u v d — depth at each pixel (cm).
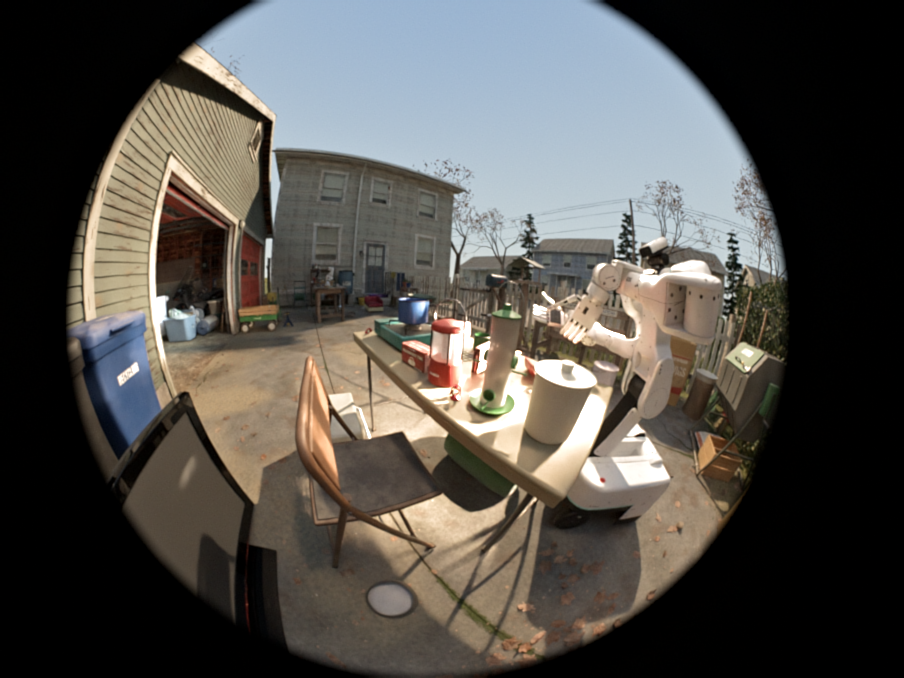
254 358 206.6
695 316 14.9
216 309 321.0
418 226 861.8
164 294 281.9
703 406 59.8
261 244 471.6
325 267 685.4
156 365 59.9
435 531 58.5
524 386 61.8
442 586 30.3
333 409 63.5
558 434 33.2
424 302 95.4
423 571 37.7
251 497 50.0
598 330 74.2
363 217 721.3
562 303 56.1
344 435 81.6
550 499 23.0
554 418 33.1
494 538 42.6
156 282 252.6
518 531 53.5
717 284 9.1
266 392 145.8
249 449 80.0
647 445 48.6
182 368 126.3
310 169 553.7
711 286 10.4
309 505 60.7
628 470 41.1
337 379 194.5
